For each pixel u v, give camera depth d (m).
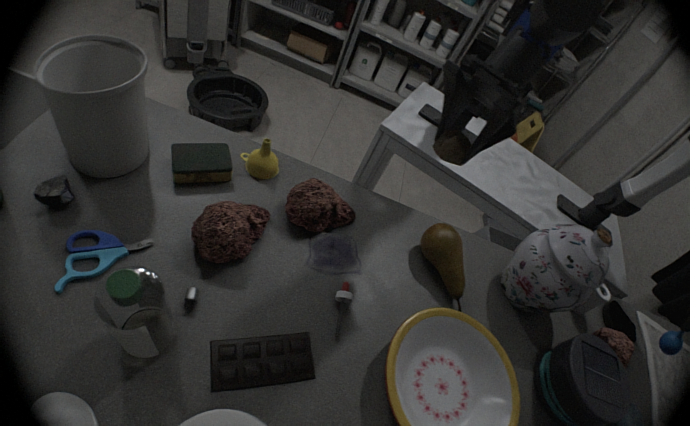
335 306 0.497
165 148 0.560
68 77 0.430
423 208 2.078
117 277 0.275
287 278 0.497
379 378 0.455
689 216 1.129
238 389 0.386
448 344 0.509
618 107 1.725
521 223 0.797
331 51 2.536
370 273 0.554
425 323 0.486
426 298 0.564
